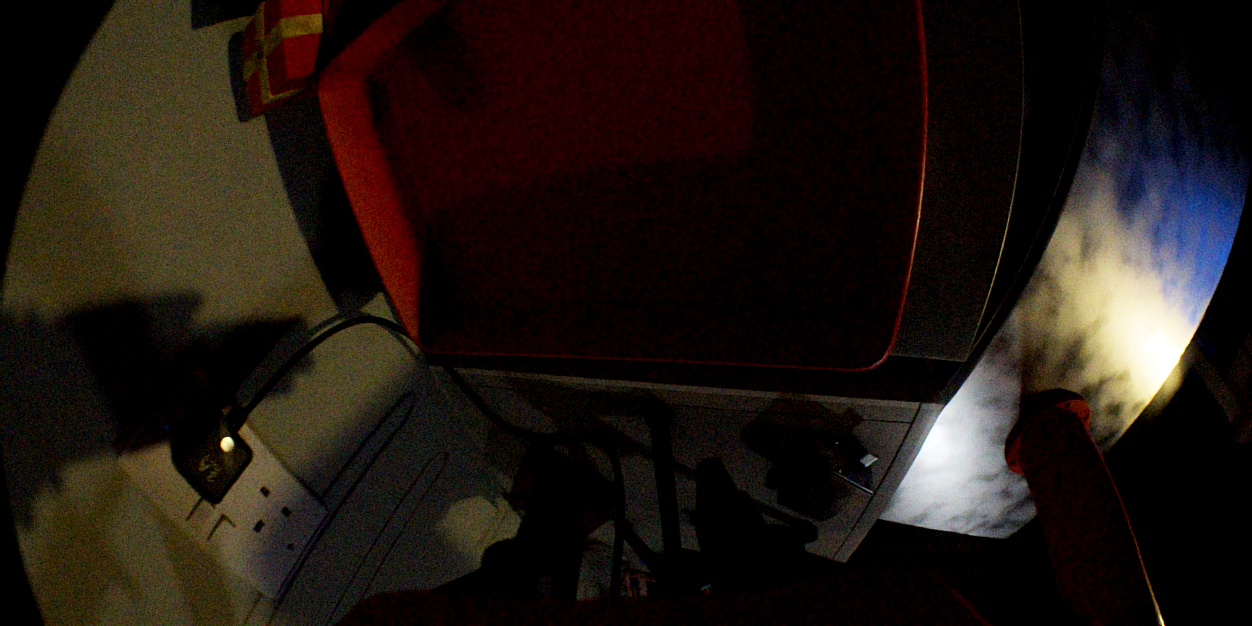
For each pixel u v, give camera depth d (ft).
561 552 0.273
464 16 0.320
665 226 0.519
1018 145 0.259
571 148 0.471
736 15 0.296
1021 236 0.598
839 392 0.645
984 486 1.039
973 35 0.195
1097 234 0.390
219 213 0.343
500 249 0.619
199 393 0.344
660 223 0.518
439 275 0.652
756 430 0.755
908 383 0.628
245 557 0.402
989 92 0.237
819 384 0.670
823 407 0.666
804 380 0.685
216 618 0.292
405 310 0.589
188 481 0.292
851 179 0.394
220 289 0.385
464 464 1.180
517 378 0.858
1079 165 0.332
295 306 0.573
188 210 0.270
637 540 1.054
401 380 0.909
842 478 0.643
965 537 2.843
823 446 0.669
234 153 0.330
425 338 0.635
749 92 0.362
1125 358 0.489
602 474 1.033
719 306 0.545
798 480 0.713
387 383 0.861
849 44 0.278
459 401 1.008
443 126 0.476
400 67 0.398
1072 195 0.387
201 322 0.351
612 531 1.291
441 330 0.659
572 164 0.487
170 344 0.284
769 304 0.528
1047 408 0.715
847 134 0.358
